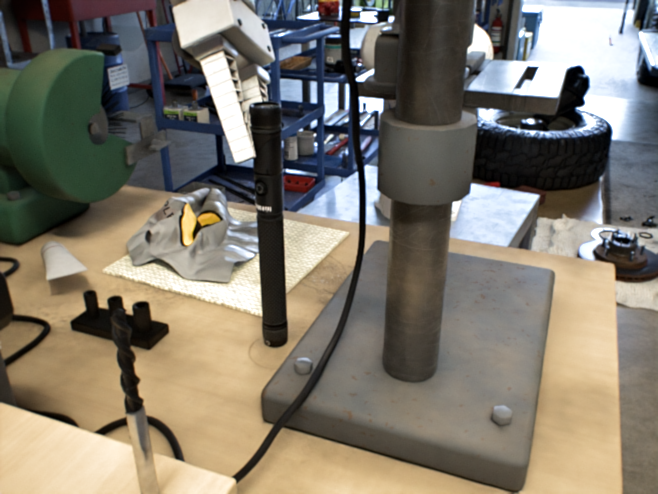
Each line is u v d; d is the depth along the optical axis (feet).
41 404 1.825
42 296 2.370
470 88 1.681
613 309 2.300
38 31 13.751
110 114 2.789
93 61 2.491
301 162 9.823
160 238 2.541
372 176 5.086
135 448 0.852
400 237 1.562
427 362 1.719
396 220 1.558
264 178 1.810
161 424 1.714
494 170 10.600
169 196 3.281
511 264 2.367
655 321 6.980
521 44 19.384
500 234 4.104
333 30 7.551
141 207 3.147
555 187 10.414
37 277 2.501
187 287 2.406
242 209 3.128
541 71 1.895
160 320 2.225
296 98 16.479
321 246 2.727
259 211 1.867
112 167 2.700
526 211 4.449
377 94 1.759
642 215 9.601
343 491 1.543
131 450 0.999
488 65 1.980
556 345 2.096
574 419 1.776
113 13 13.416
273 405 1.706
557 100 1.593
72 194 2.505
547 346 2.091
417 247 1.551
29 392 1.873
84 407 1.814
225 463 1.623
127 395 0.812
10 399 1.275
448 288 2.204
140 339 2.055
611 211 9.737
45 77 2.326
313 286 2.444
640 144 12.882
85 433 1.032
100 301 2.339
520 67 1.952
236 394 1.868
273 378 1.758
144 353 2.049
